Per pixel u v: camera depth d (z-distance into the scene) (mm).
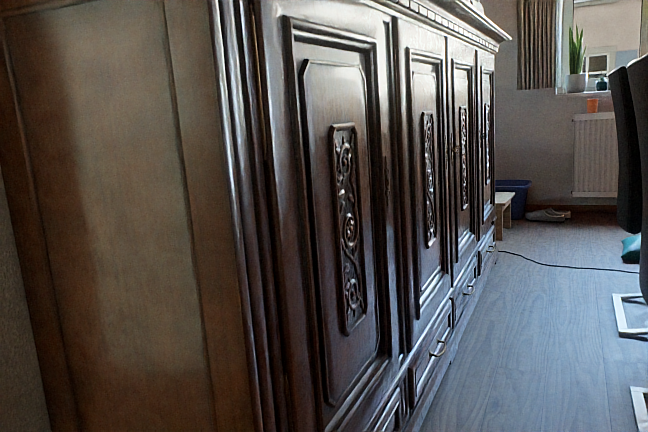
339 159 935
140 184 718
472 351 1946
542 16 3794
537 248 3174
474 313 2286
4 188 851
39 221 812
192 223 688
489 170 2635
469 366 1839
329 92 903
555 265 2822
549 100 3969
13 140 796
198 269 700
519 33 3928
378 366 1153
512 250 3170
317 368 855
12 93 774
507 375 1763
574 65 3933
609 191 3803
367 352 1098
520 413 1549
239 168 678
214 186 661
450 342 1871
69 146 758
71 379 866
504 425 1499
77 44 711
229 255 674
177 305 736
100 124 725
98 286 795
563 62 4085
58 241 810
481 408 1587
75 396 872
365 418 1082
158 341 767
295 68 766
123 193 734
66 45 720
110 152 728
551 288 2513
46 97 756
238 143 674
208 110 641
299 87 819
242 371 706
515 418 1527
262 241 729
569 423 1488
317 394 863
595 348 1904
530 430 1469
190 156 667
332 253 927
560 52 3817
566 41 4048
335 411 972
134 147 708
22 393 886
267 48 710
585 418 1505
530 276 2698
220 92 634
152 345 773
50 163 781
